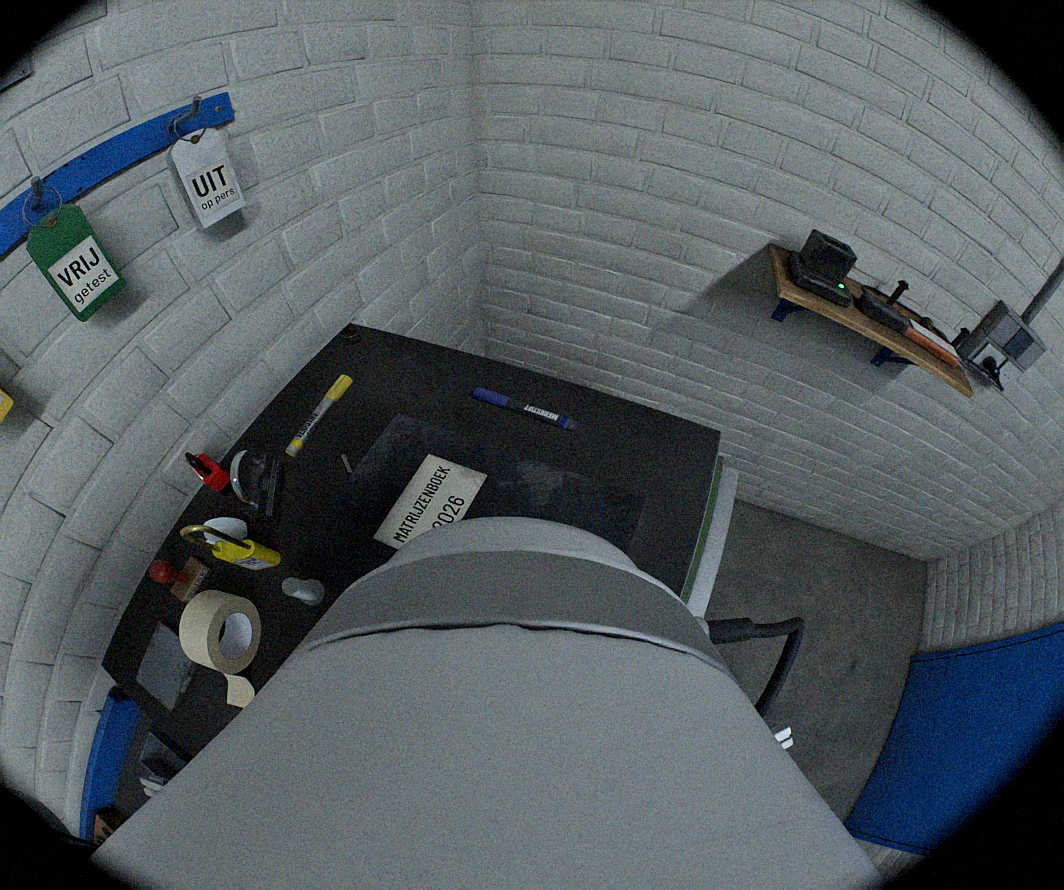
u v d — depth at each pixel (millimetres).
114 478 299
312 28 201
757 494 1371
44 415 200
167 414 354
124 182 178
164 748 268
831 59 206
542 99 517
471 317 1083
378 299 661
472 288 1001
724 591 1240
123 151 151
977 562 826
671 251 729
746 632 80
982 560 798
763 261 647
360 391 510
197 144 195
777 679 72
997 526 740
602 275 862
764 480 1278
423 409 493
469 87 516
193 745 223
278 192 354
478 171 720
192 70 143
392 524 386
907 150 270
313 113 314
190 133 180
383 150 459
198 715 250
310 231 439
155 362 317
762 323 775
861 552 1274
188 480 412
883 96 209
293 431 473
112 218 189
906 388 674
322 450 457
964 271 366
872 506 1096
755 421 1057
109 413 276
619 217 711
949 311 455
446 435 449
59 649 202
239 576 359
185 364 358
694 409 1132
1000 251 264
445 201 685
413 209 612
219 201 258
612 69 413
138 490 335
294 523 401
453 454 435
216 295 359
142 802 170
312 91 283
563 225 779
